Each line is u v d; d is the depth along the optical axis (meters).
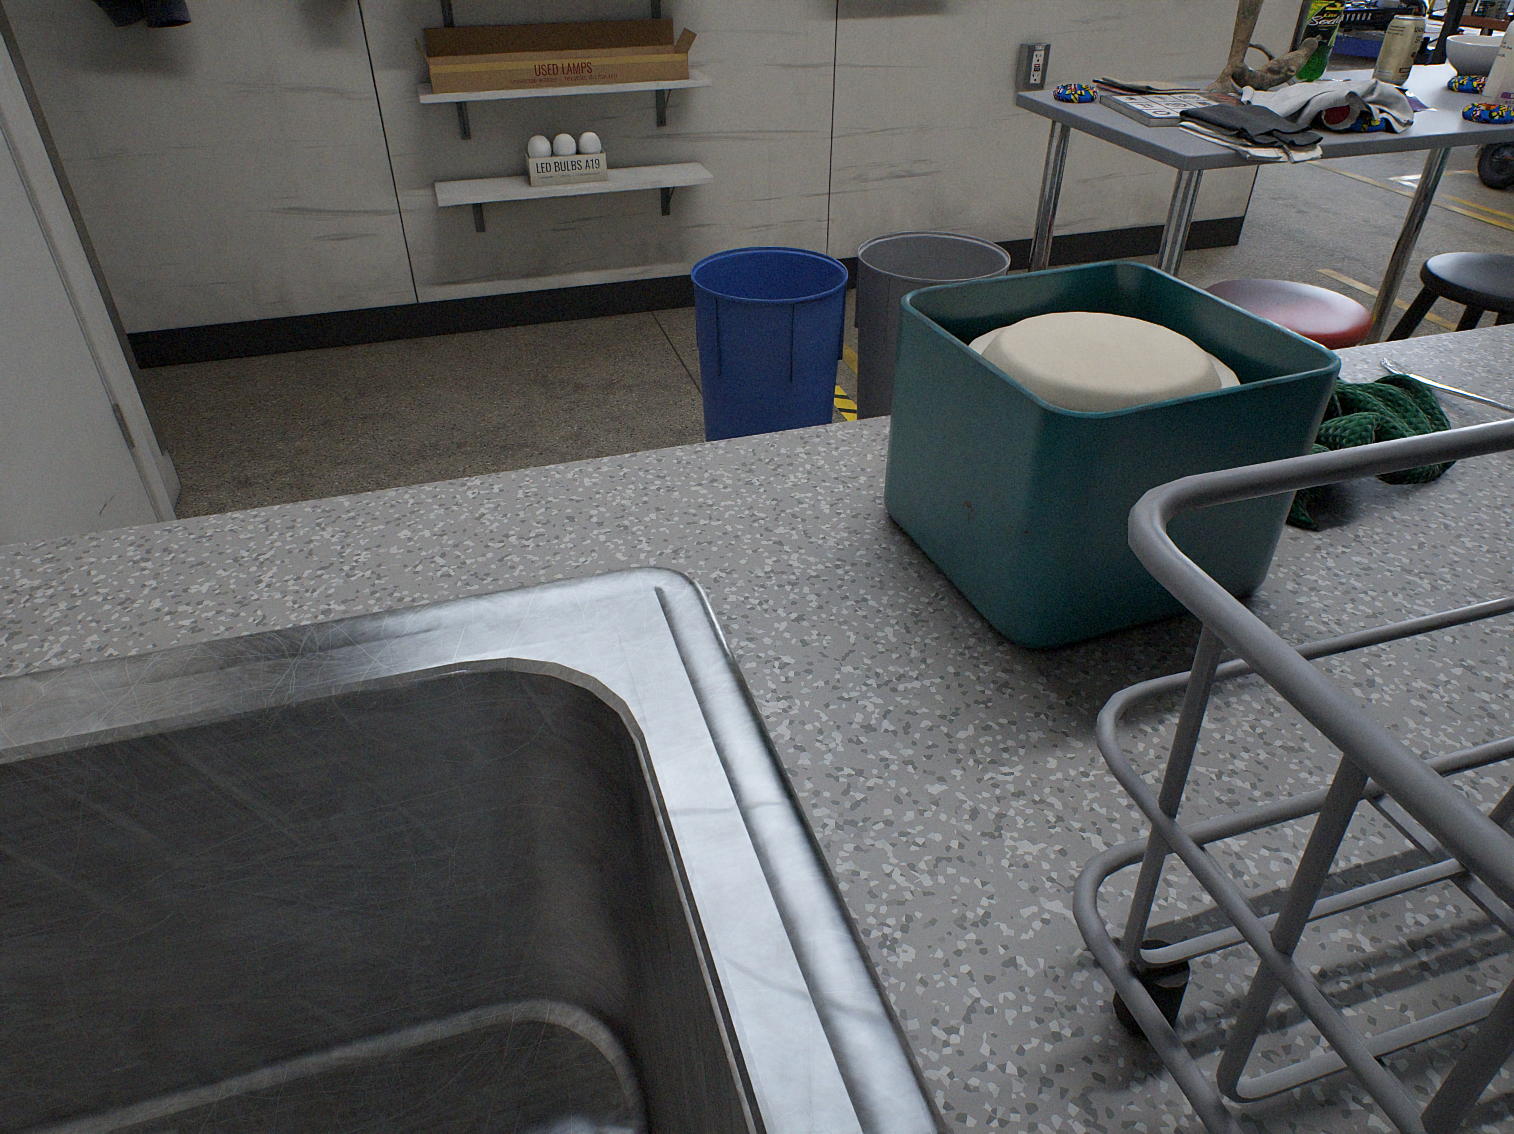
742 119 2.809
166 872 0.335
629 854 0.339
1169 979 0.219
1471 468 0.440
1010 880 0.264
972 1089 0.219
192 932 0.350
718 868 0.264
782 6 2.680
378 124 2.551
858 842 0.274
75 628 0.350
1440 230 3.675
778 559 0.384
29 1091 0.364
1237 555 0.343
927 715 0.314
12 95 1.652
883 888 0.262
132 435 1.913
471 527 0.402
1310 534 0.397
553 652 0.336
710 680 0.322
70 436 1.648
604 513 0.411
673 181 2.678
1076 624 0.332
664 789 0.287
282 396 2.562
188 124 2.431
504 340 2.855
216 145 2.472
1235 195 3.430
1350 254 3.457
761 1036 0.227
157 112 2.399
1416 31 1.993
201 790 0.324
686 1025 0.274
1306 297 1.888
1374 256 3.440
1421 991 0.238
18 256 1.570
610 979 0.392
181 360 2.716
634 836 0.328
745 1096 0.218
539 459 2.294
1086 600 0.327
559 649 0.337
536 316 2.939
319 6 2.380
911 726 0.310
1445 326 2.929
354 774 0.338
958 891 0.261
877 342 1.885
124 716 0.311
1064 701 0.319
